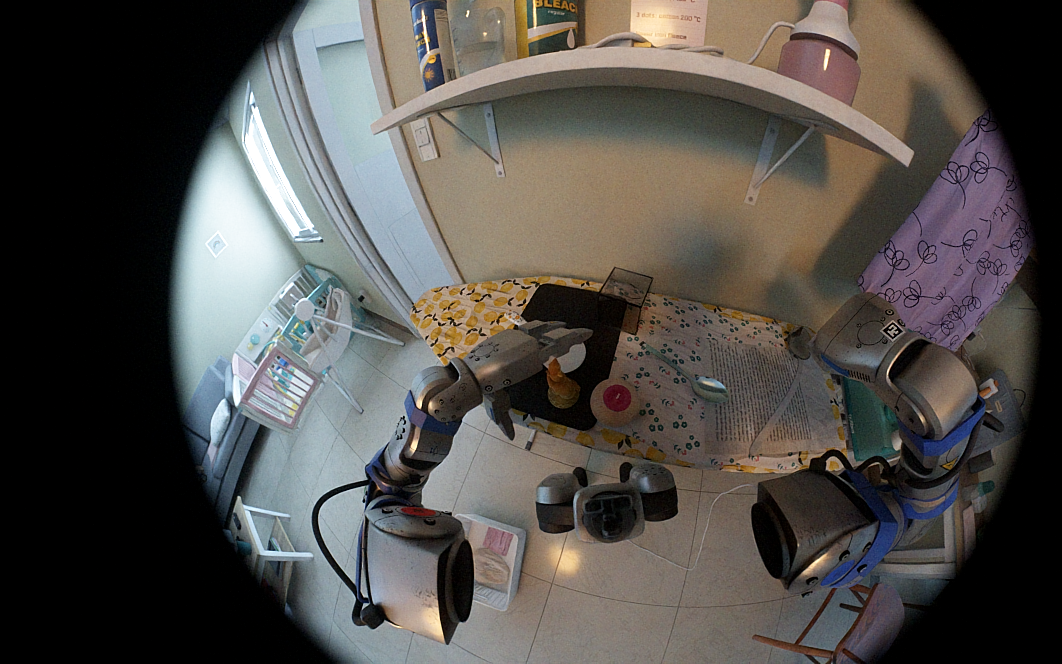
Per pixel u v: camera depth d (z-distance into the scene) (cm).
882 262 15.7
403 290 123.3
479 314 44.7
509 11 15.9
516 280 51.5
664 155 32.1
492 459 98.5
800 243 35.0
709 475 94.5
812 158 23.5
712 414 31.8
